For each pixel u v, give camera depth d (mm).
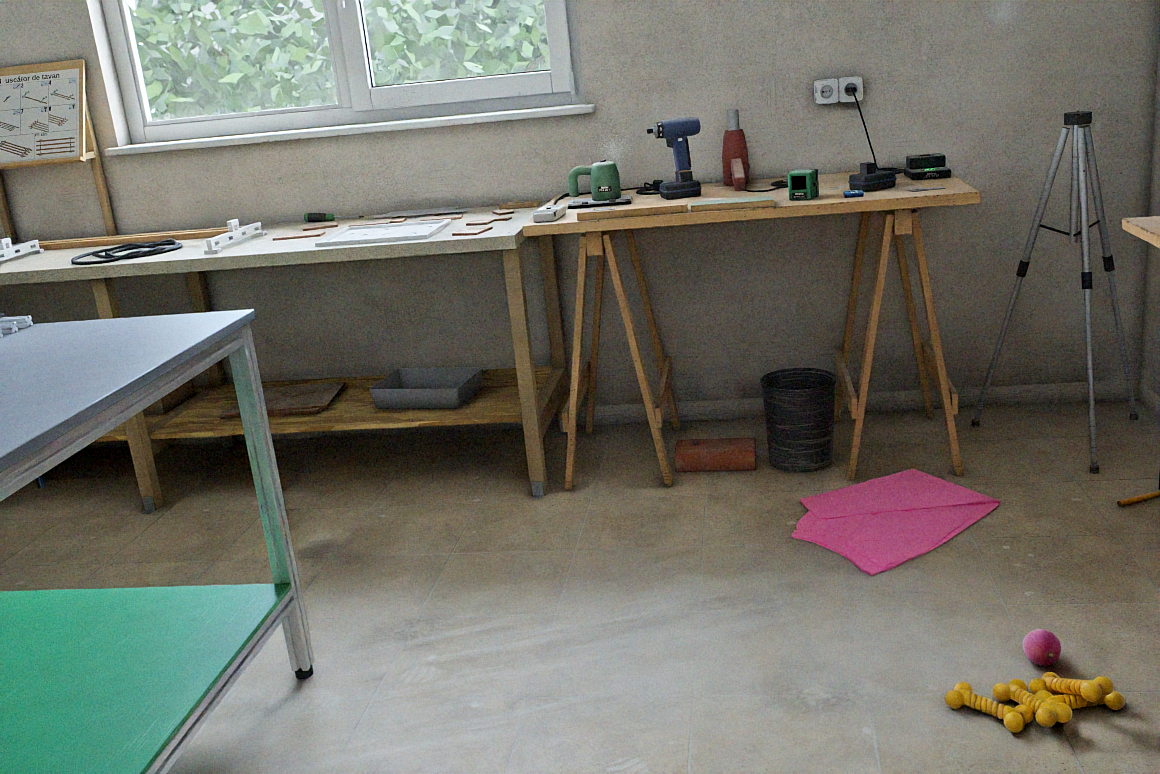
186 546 3110
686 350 3652
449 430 3851
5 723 1879
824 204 2852
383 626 2556
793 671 2217
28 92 3613
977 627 2309
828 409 3160
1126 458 3076
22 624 2229
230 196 3693
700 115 3415
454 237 3020
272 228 3564
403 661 2397
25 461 1477
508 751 2052
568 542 2897
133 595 2309
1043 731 1959
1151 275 3339
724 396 3684
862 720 2040
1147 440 3185
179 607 2236
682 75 3385
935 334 2953
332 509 3270
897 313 3524
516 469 3442
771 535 2822
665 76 3393
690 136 3438
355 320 3771
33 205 3794
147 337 2013
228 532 3178
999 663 2175
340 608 2662
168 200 3725
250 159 3644
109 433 3438
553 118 3476
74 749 1784
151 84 9196
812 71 3333
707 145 3440
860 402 3037
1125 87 3234
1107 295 3423
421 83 3560
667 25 3346
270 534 2266
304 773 2046
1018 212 3381
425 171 3581
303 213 3678
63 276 3171
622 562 2755
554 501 3169
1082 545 2611
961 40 3253
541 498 3193
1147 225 2189
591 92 3436
